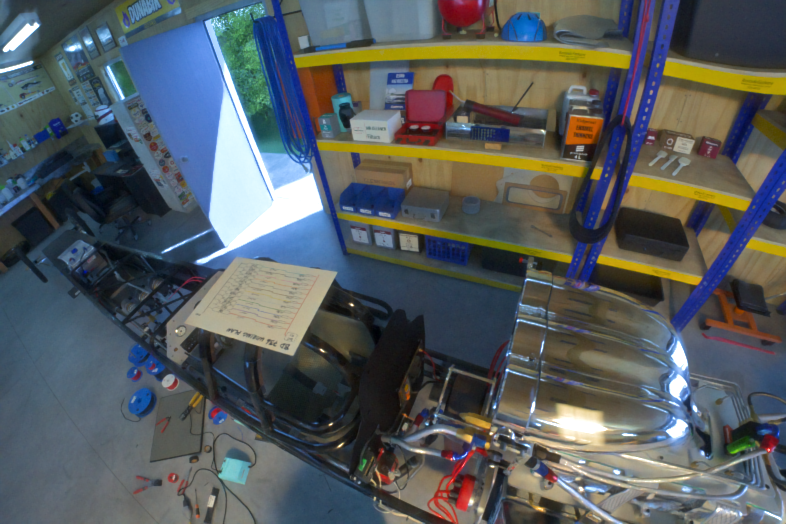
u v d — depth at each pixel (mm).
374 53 1557
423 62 1976
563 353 526
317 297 925
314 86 2079
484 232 2127
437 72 1985
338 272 2757
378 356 885
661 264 1648
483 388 772
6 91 3575
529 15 1213
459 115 1836
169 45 2185
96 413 2000
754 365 1574
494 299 2326
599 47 1099
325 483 1590
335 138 2102
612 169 1429
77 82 3830
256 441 1792
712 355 1702
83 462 1725
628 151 1262
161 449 1772
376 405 973
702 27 910
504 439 484
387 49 1516
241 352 1879
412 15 1791
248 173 3311
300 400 1509
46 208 4589
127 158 4120
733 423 538
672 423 408
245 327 884
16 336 2719
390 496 1040
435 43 1404
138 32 2716
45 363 2398
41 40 2784
